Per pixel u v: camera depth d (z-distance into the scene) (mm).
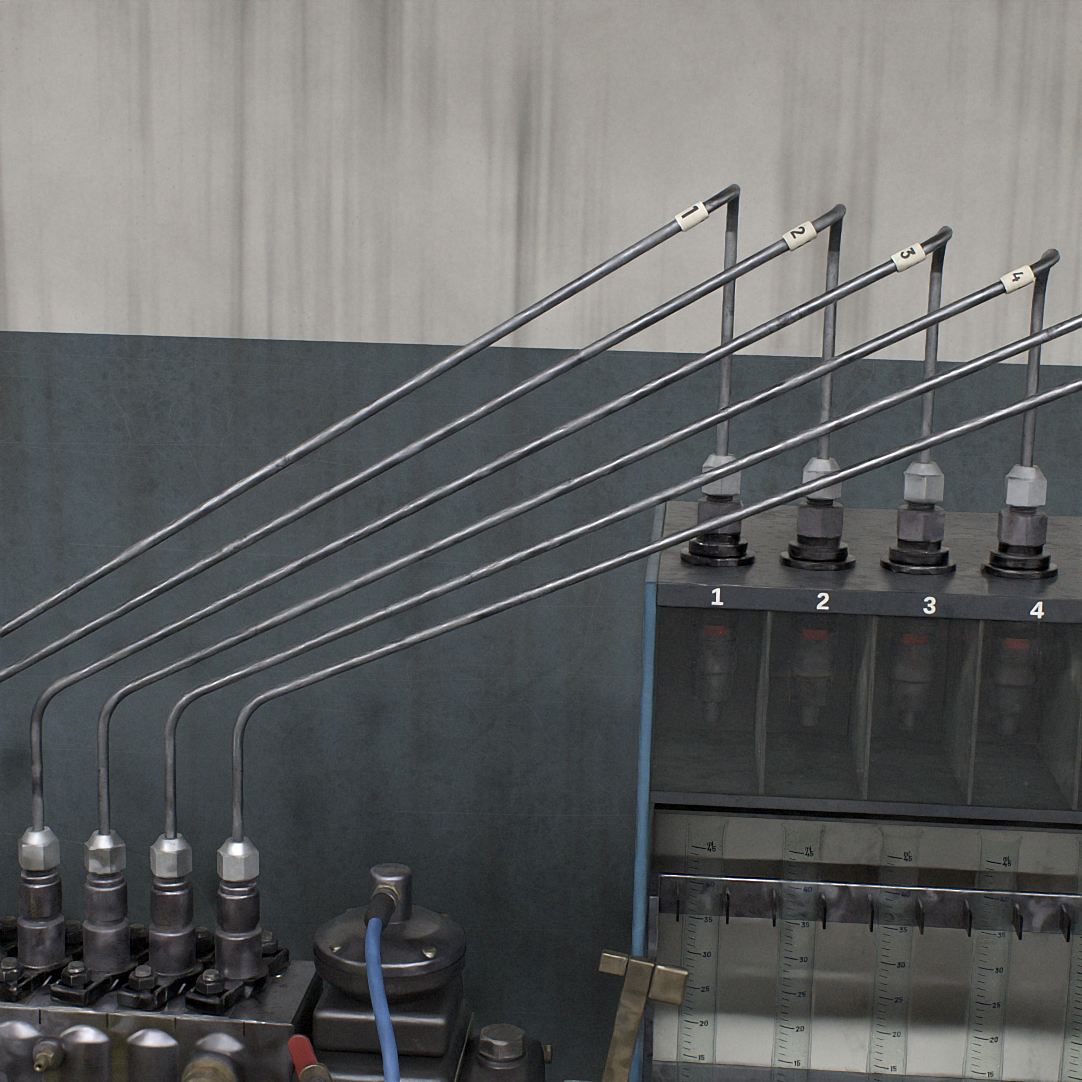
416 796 1589
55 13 1496
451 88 1482
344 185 1502
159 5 1488
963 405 1495
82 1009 1006
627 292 1500
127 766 1604
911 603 940
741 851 1204
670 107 1472
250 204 1511
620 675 1556
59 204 1523
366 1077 987
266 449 1546
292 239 1513
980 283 1477
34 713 1015
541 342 1512
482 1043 1024
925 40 1448
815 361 1498
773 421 1509
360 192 1502
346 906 1611
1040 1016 1208
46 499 1568
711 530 954
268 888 1614
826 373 926
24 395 1553
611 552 1538
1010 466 1501
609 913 1594
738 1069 1227
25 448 1561
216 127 1502
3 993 1009
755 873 1205
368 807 1594
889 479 1510
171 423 1548
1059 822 954
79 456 1559
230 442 1547
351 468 1543
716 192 1481
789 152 1471
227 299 1526
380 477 1542
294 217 1510
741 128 1470
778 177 1475
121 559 986
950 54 1448
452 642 1562
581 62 1471
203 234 1518
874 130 1463
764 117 1467
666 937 1218
